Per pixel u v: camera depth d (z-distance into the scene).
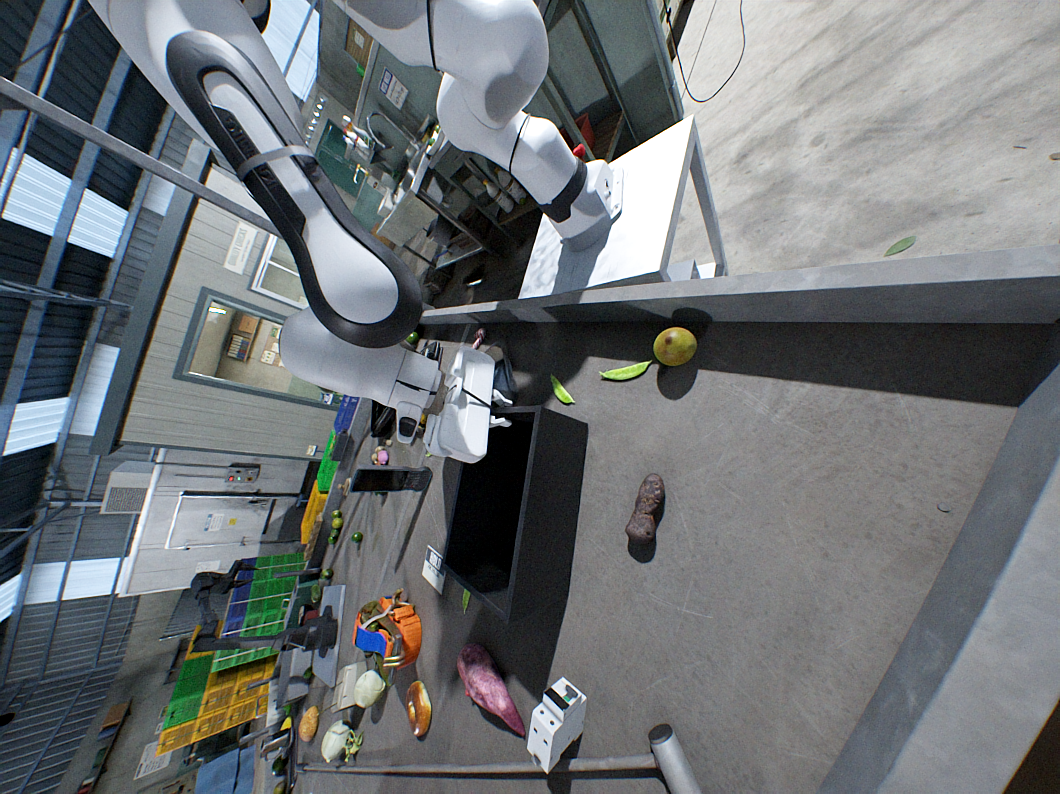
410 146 2.021
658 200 0.519
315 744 1.001
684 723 0.284
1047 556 0.141
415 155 2.053
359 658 0.897
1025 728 0.133
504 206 1.870
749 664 0.261
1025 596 0.143
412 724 0.570
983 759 0.138
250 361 6.165
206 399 3.152
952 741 0.146
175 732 2.998
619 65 1.171
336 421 2.990
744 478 0.304
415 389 0.344
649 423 0.400
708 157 1.186
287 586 3.951
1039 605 0.139
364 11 0.300
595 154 1.374
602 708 0.344
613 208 0.592
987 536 0.171
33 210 3.467
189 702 3.035
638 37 1.062
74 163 3.703
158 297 2.668
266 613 3.361
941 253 0.647
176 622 4.494
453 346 0.955
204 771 1.125
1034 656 0.136
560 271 0.680
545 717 0.321
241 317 5.884
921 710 0.158
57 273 3.959
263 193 0.194
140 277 4.927
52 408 4.498
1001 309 0.194
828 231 0.824
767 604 0.264
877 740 0.179
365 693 0.677
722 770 0.253
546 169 0.487
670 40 1.419
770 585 0.266
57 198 3.653
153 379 2.833
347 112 6.218
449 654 0.581
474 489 0.495
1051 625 0.135
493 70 0.345
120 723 4.842
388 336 0.255
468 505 0.485
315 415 3.960
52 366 4.317
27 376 4.013
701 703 0.279
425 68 1.449
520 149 0.473
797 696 0.234
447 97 0.417
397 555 0.873
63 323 4.263
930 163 0.694
